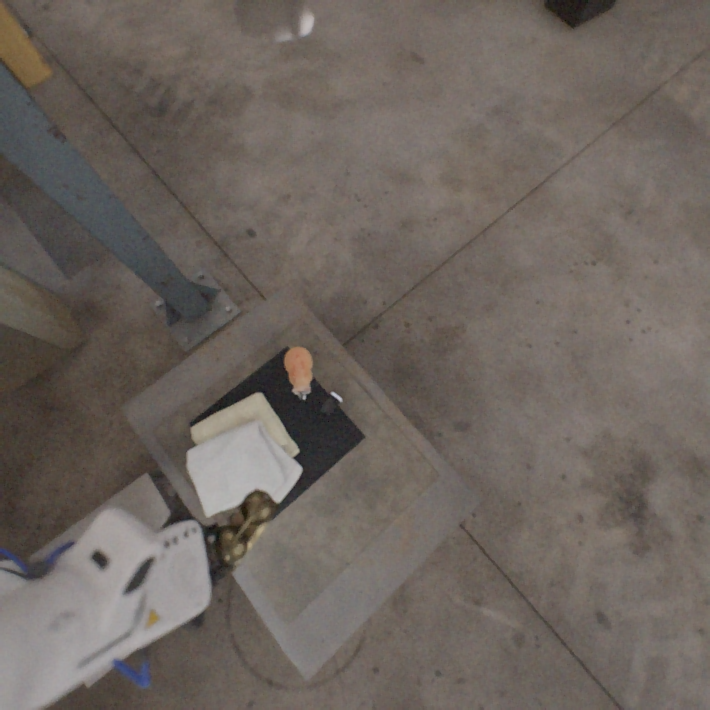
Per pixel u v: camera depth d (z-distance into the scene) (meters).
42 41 2.170
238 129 1.987
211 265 1.734
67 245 1.750
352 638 1.293
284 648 0.770
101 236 1.000
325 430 0.899
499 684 1.259
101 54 2.144
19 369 1.469
